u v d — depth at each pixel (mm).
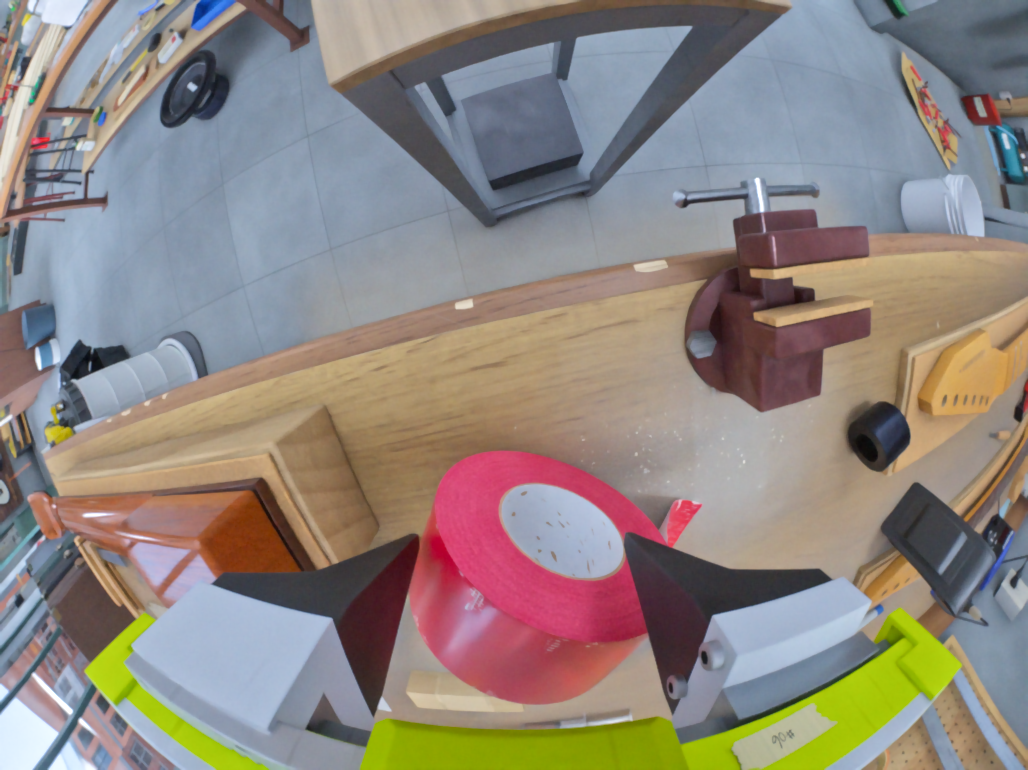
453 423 176
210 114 794
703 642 56
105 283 990
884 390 168
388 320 164
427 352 165
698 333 149
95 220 881
